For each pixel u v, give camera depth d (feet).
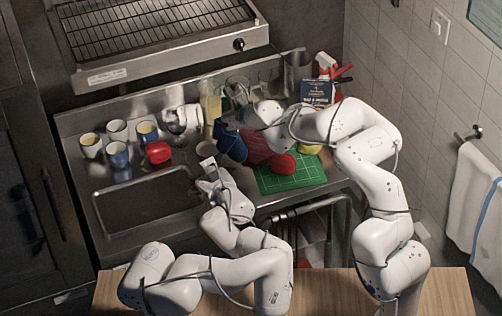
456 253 8.521
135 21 7.499
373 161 5.709
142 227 7.583
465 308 6.688
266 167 8.122
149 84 9.038
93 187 8.026
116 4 7.745
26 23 7.924
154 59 7.131
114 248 7.399
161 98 8.779
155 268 5.898
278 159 7.869
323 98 8.101
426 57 7.866
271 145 6.722
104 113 8.607
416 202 9.115
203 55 7.317
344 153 5.628
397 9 8.151
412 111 8.518
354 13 9.201
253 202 7.768
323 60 8.191
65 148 8.496
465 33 7.050
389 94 8.945
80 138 8.278
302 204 10.171
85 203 7.860
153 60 7.134
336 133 5.901
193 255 5.903
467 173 7.240
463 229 7.570
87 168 8.243
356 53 9.489
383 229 5.646
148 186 7.995
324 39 9.623
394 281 5.730
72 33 7.391
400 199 5.671
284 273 5.759
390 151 5.771
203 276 5.753
